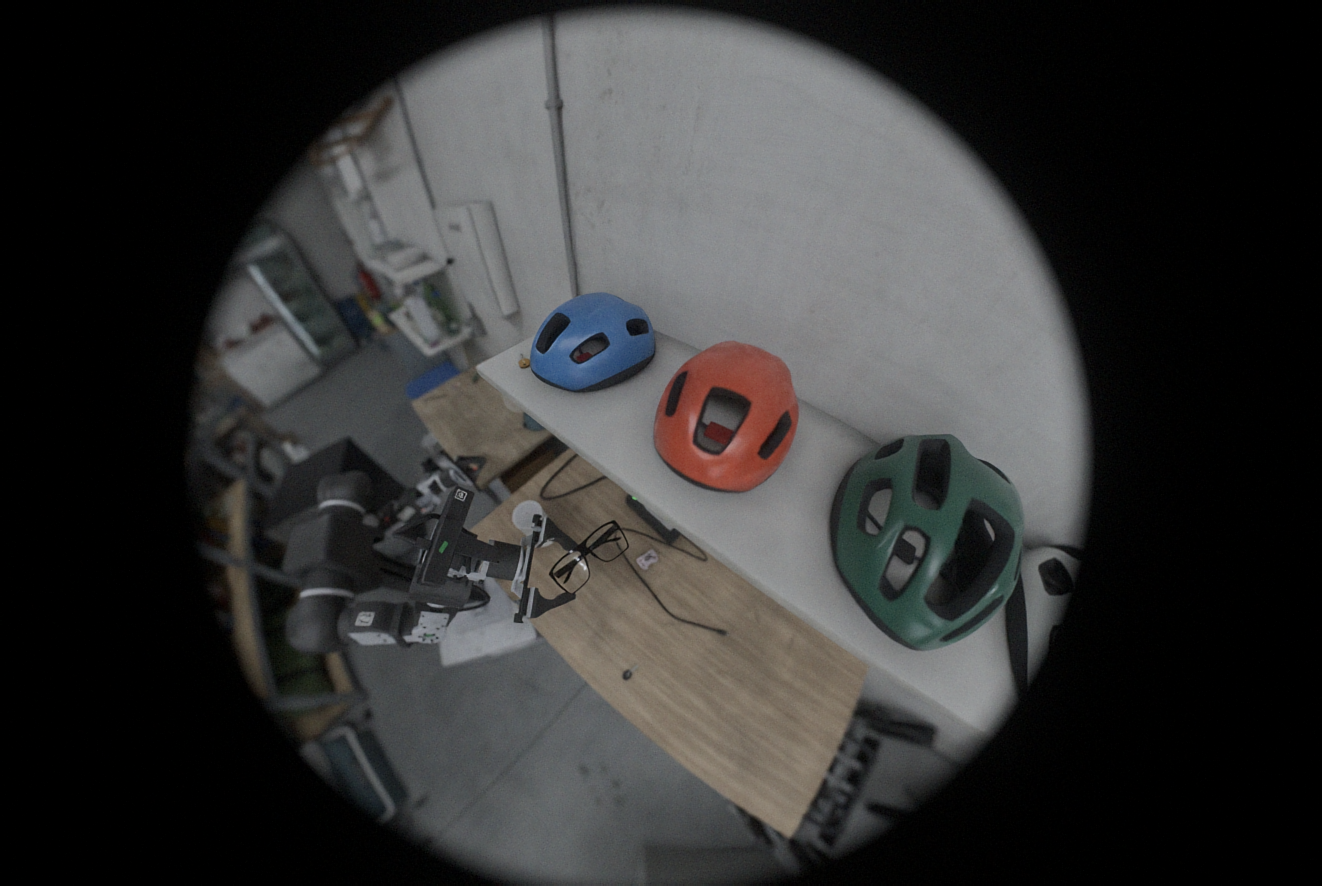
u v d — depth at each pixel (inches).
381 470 53.32
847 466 11.97
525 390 14.53
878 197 6.92
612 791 34.17
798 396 14.96
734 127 8.05
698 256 13.36
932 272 7.25
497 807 30.62
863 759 31.39
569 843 28.03
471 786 32.23
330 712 32.47
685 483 11.21
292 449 45.18
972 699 5.59
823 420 13.85
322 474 38.50
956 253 6.30
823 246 9.38
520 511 24.49
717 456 9.35
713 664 21.90
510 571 14.03
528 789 33.30
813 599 8.39
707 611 24.83
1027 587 6.72
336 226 88.33
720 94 7.31
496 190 18.66
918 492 11.09
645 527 30.11
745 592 25.91
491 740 37.83
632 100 9.10
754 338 14.53
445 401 41.97
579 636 23.17
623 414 13.54
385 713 37.29
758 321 13.71
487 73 10.80
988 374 7.61
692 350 17.39
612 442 12.43
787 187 8.66
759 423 9.03
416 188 26.10
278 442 44.36
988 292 6.21
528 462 52.51
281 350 84.11
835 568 9.03
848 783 29.81
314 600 12.56
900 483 7.63
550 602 14.57
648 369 15.91
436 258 36.27
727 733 18.32
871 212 7.41
